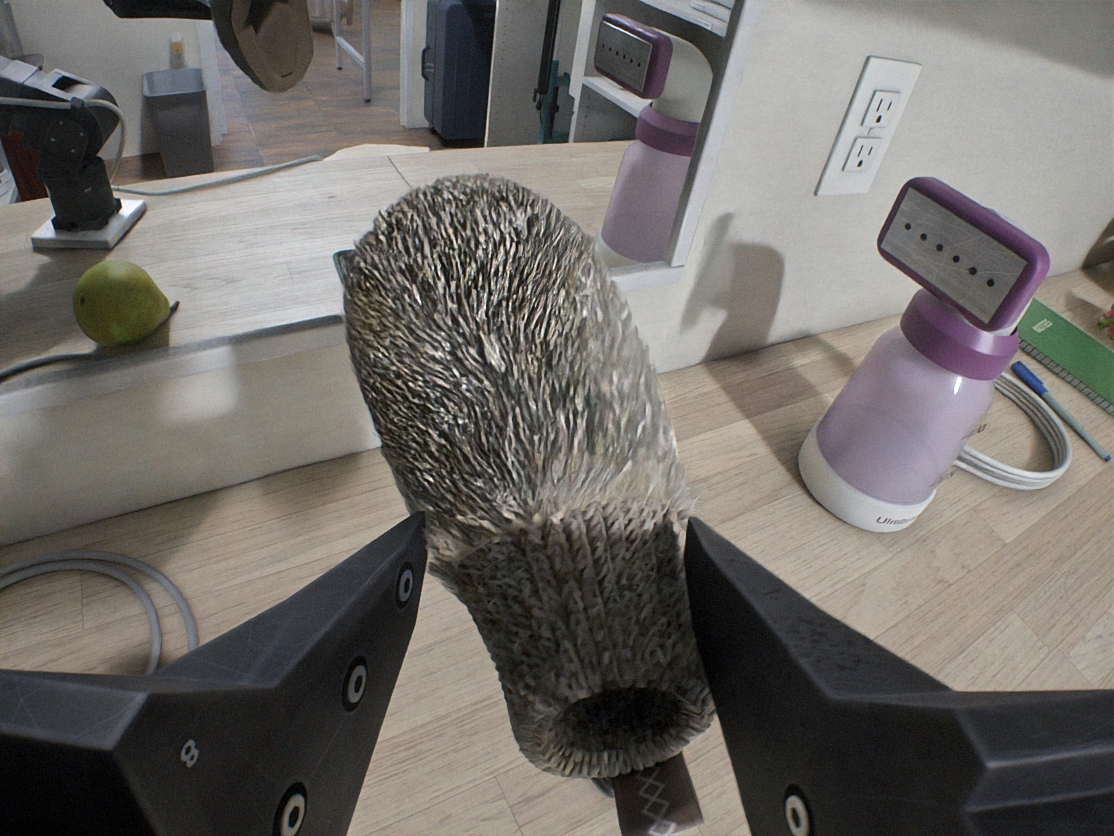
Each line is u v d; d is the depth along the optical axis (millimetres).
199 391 351
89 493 356
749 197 462
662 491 126
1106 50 558
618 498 119
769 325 597
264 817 67
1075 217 807
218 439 380
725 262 501
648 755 124
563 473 109
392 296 120
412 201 125
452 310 117
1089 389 652
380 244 121
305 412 400
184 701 53
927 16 415
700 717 115
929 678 72
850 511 451
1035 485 520
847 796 65
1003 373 616
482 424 114
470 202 122
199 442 374
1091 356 707
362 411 424
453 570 130
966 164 574
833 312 640
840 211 528
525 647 107
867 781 61
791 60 390
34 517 346
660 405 137
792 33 375
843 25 388
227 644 76
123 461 355
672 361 559
